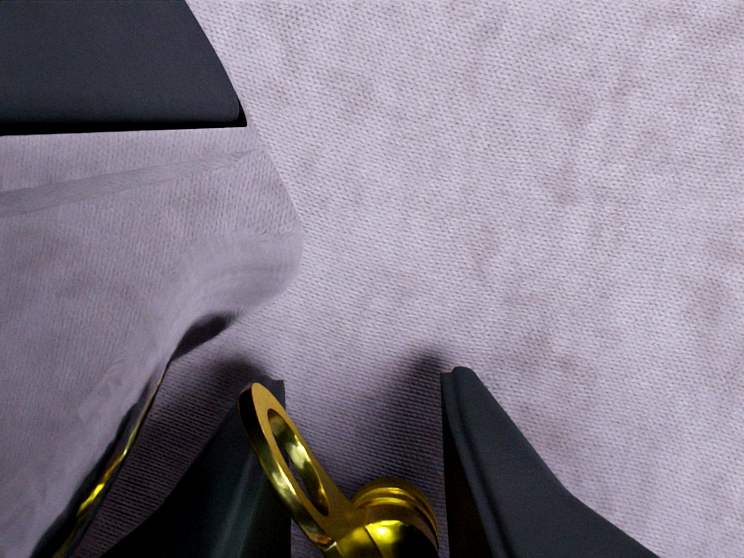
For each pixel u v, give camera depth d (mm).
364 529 121
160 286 64
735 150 137
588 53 138
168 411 140
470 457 110
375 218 139
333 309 139
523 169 138
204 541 97
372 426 138
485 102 138
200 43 117
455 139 138
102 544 140
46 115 58
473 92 138
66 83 62
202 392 140
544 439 137
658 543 137
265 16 140
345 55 139
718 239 136
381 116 139
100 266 57
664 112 137
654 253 137
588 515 99
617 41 138
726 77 137
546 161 138
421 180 139
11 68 55
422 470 138
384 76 139
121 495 140
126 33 85
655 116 137
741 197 137
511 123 138
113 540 140
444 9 139
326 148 139
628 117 137
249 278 95
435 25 139
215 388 139
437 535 133
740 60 137
